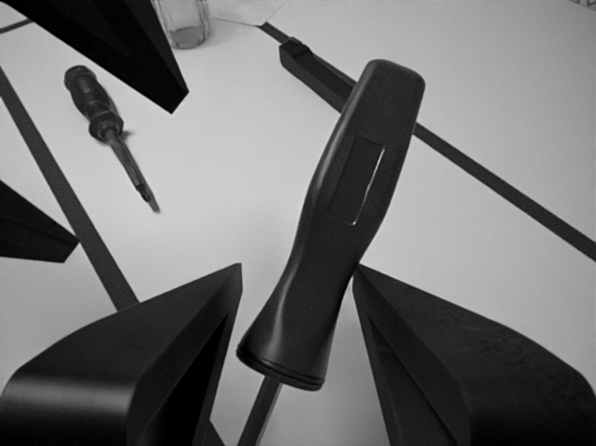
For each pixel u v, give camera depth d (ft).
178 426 0.344
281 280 0.429
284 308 0.418
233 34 1.864
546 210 1.228
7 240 0.303
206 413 0.369
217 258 1.194
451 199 1.270
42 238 0.305
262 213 1.278
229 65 1.730
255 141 1.461
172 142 1.481
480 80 1.589
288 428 0.928
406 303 0.347
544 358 0.254
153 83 0.445
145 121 1.554
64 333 1.086
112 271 1.186
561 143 1.380
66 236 0.312
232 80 1.670
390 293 0.371
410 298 0.358
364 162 0.436
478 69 1.628
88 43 0.440
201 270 1.174
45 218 0.303
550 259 1.135
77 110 1.614
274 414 0.947
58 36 0.446
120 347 0.270
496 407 0.224
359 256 0.430
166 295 0.362
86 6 0.443
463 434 0.229
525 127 1.431
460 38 1.755
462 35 1.767
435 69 1.642
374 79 0.450
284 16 1.929
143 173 1.402
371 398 0.955
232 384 0.990
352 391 0.966
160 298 0.355
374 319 0.395
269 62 1.727
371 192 0.430
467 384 0.232
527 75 1.592
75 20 0.428
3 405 0.227
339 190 0.430
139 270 1.184
